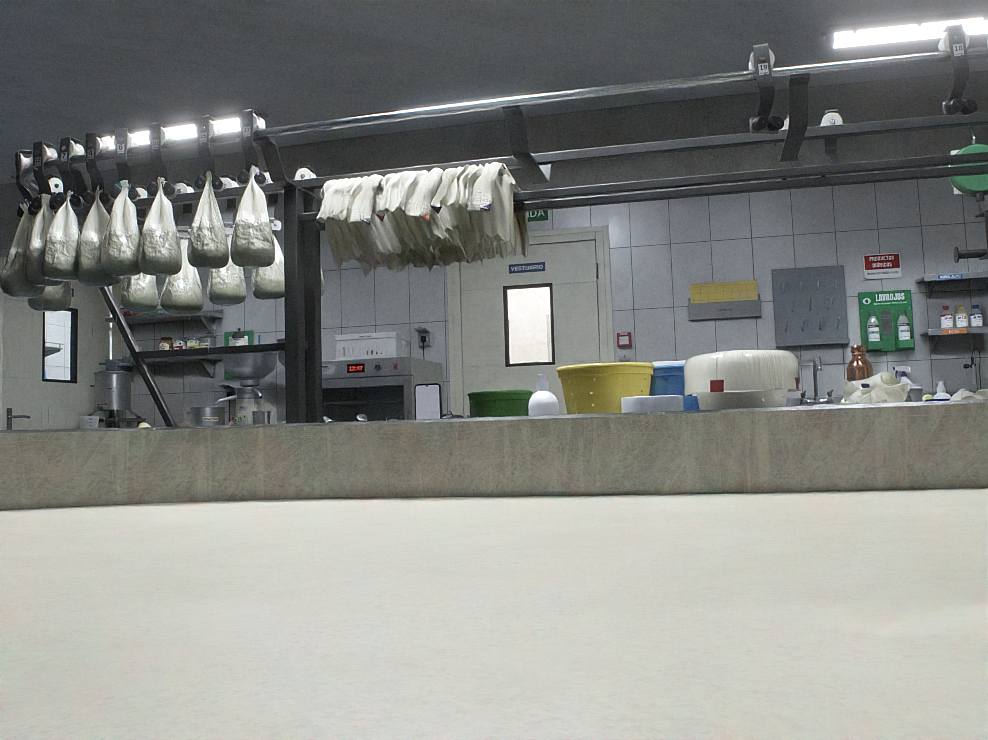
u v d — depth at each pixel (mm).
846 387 2547
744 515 934
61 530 968
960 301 4899
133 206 2651
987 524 770
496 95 5216
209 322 5993
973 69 4927
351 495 1367
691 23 4319
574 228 5470
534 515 1013
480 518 997
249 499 1374
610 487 1273
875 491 1167
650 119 5405
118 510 1229
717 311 5193
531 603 503
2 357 5268
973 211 4913
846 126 2398
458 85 5044
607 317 5382
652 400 2091
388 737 286
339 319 5821
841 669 344
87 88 4853
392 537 840
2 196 6586
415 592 548
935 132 4991
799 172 2387
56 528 991
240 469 1377
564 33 4403
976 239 4899
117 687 348
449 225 2564
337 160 5905
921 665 344
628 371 2237
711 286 5244
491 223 2535
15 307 5387
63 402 5754
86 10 3951
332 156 5916
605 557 671
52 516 1150
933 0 4086
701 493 1242
